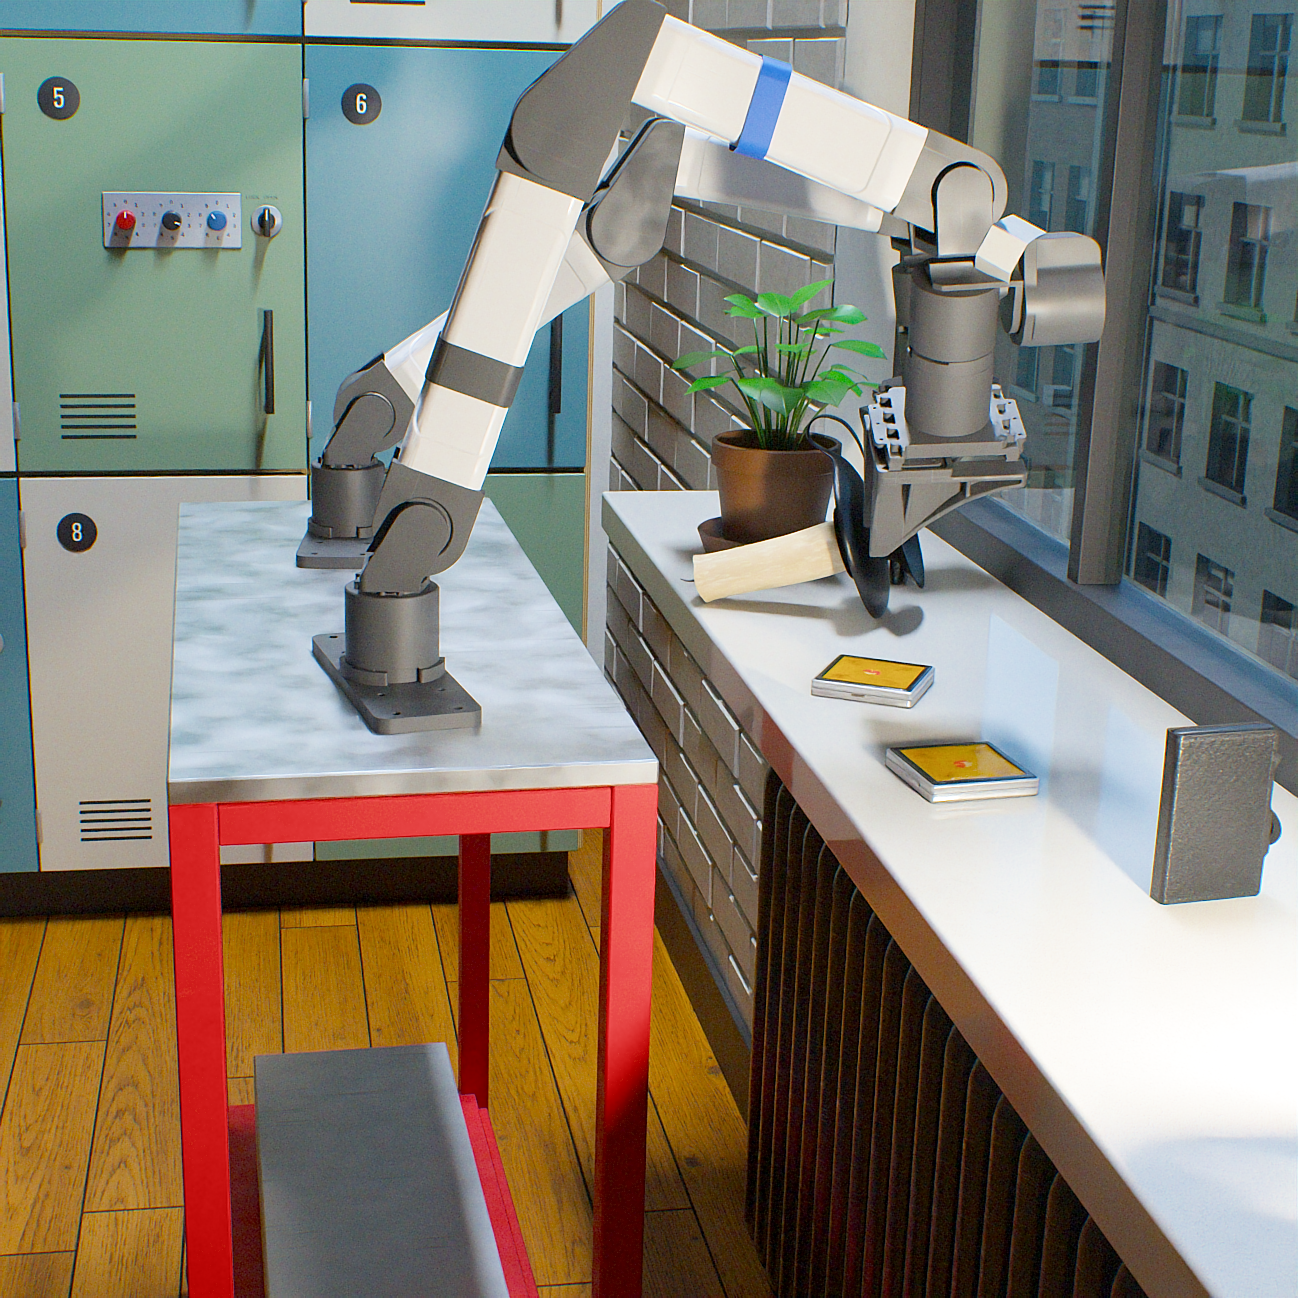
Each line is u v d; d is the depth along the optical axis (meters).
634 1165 1.312
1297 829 1.254
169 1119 2.456
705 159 1.677
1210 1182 0.850
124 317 2.739
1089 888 1.153
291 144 2.716
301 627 1.494
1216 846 1.132
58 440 2.769
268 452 2.825
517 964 2.909
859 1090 1.528
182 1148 1.243
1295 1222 0.821
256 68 2.681
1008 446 1.347
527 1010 2.770
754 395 1.783
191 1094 1.233
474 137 2.757
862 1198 1.548
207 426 2.800
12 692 2.853
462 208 2.781
